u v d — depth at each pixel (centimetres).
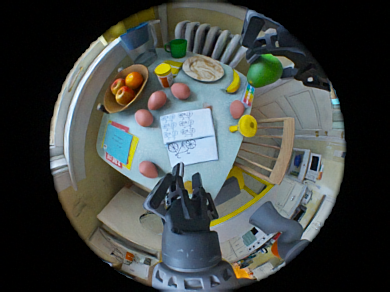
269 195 39.7
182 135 28.8
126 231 17.1
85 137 16.5
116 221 18.2
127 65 21.6
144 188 55.5
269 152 126.3
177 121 28.1
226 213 125.7
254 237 65.8
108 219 15.3
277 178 27.1
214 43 25.4
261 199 38.6
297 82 18.1
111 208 22.6
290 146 25.7
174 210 8.1
